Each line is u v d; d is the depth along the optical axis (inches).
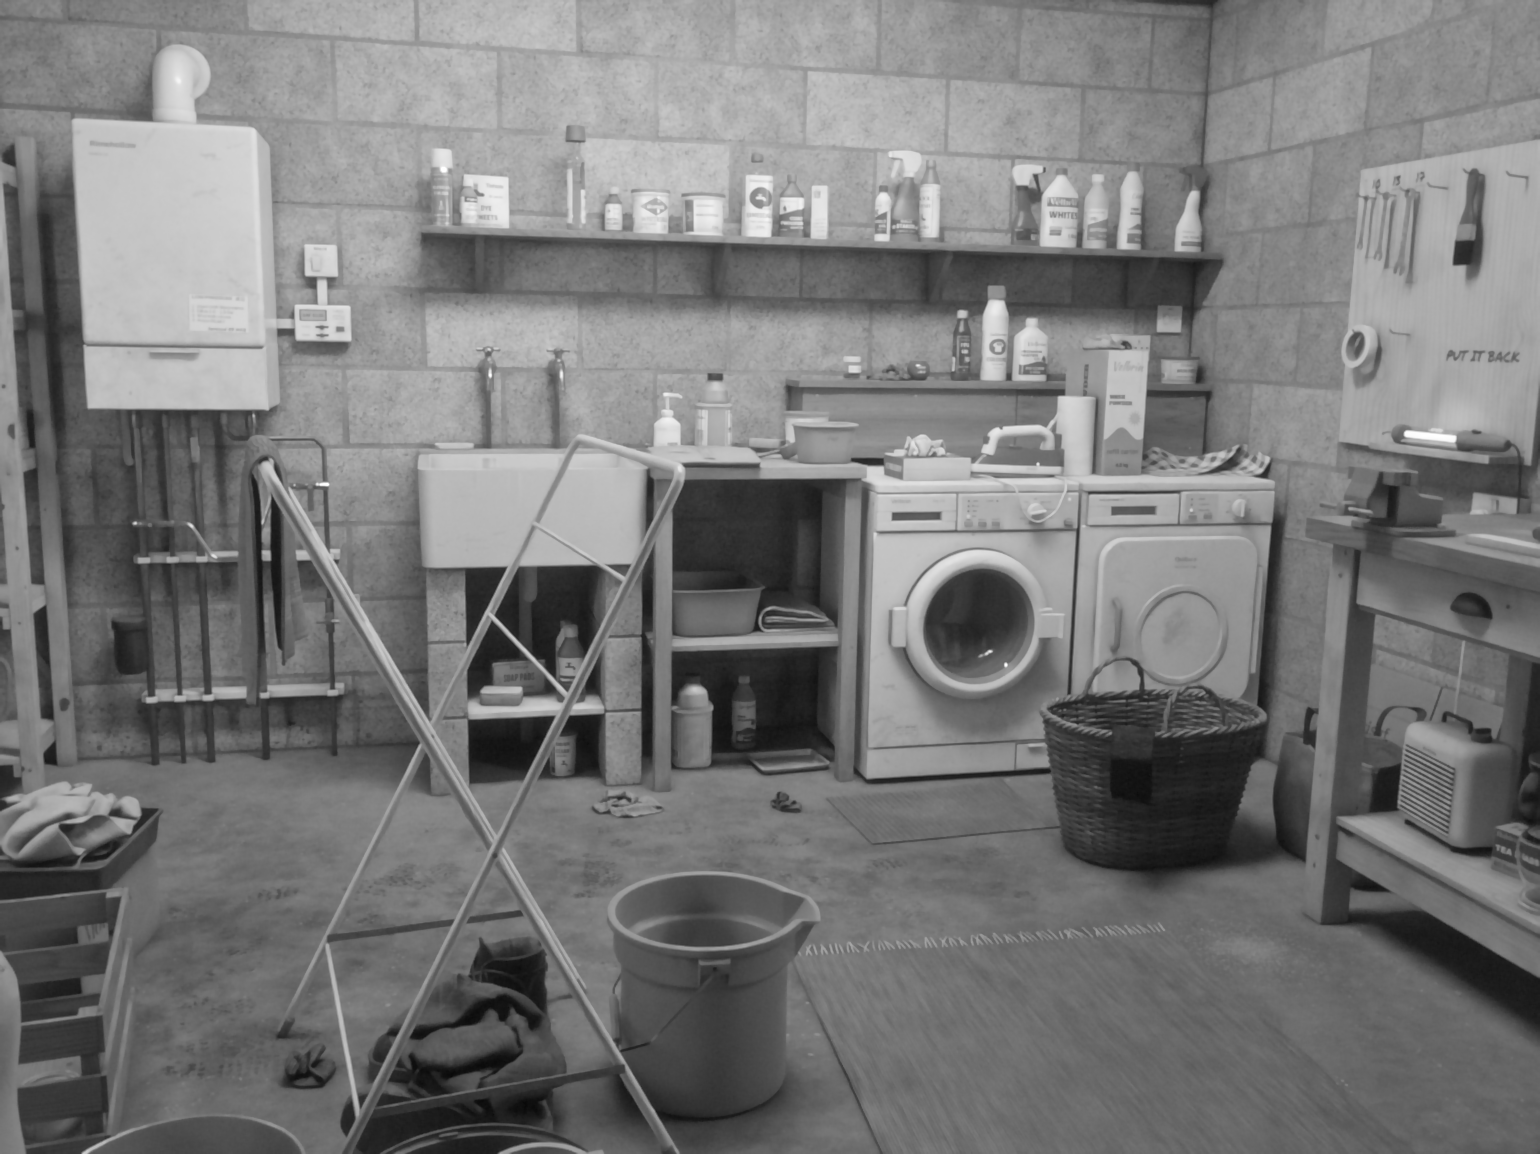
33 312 148.06
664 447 154.71
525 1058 82.28
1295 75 158.38
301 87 152.29
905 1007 103.21
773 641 153.12
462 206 153.72
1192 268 179.94
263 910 118.80
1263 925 119.42
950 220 171.51
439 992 91.53
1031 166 169.08
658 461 79.74
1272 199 163.22
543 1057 82.90
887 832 139.57
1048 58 170.98
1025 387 170.11
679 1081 87.84
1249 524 160.00
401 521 162.40
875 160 168.20
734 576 166.15
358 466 160.23
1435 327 135.95
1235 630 160.22
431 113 155.77
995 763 157.88
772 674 175.92
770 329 168.59
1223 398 174.28
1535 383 123.75
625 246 163.06
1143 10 172.74
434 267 158.55
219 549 158.23
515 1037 84.22
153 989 104.35
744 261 166.53
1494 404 128.59
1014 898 124.22
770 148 165.06
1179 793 132.01
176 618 155.28
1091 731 127.75
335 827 138.80
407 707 73.16
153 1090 90.61
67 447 152.90
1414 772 114.17
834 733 166.90
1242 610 159.98
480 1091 78.06
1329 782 117.97
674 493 75.94
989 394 169.86
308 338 155.32
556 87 158.38
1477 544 102.25
